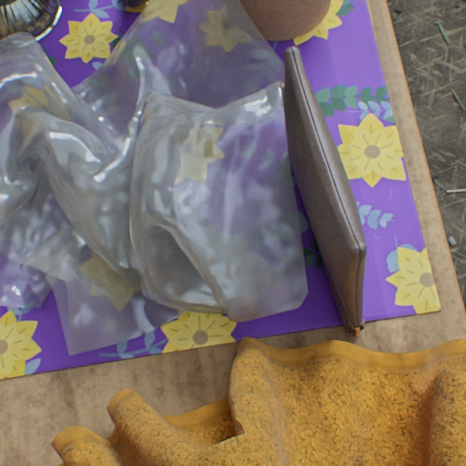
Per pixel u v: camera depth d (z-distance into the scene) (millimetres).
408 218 424
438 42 1444
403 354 393
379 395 388
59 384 408
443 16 1463
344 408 374
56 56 483
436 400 357
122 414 370
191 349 409
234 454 323
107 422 399
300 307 411
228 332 410
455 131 1374
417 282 411
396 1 1484
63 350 414
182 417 392
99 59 479
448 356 365
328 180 348
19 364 413
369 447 377
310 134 358
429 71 1423
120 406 374
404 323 405
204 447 377
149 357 410
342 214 339
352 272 348
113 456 370
